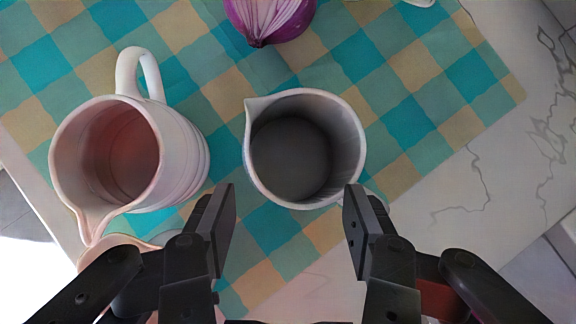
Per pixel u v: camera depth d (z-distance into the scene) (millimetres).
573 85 267
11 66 240
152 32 249
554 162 261
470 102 260
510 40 267
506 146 260
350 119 156
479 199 255
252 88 250
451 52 262
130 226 237
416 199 252
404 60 259
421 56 260
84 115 166
